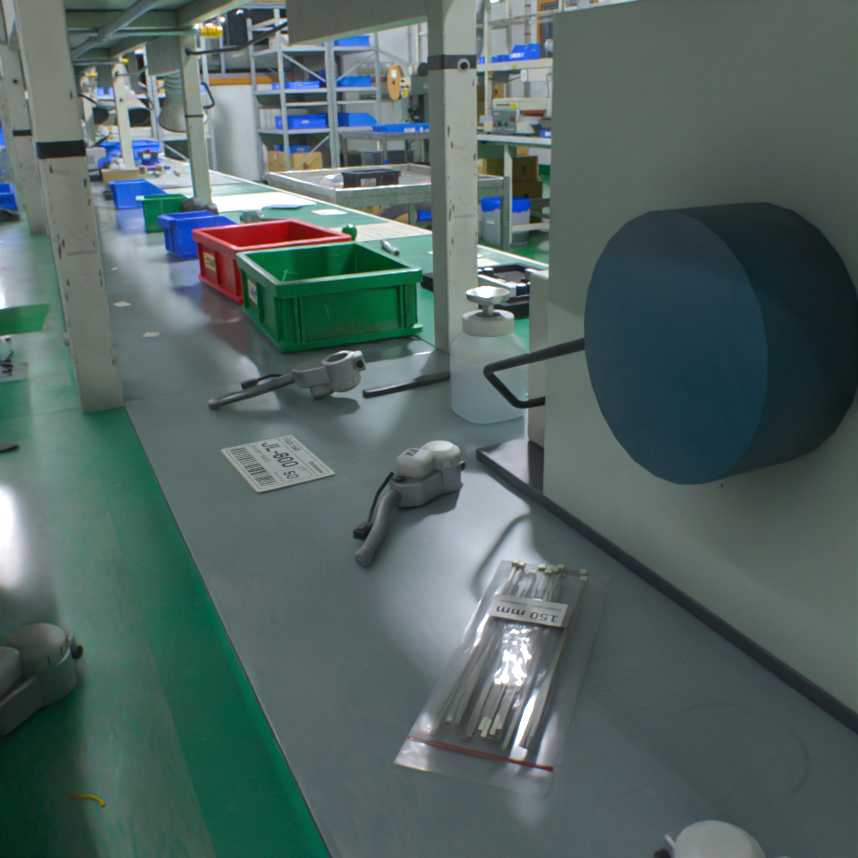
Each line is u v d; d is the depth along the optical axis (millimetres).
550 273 559
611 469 536
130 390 904
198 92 2083
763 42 372
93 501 651
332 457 722
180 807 365
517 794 369
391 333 1049
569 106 508
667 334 383
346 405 842
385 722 414
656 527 505
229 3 1595
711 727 404
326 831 352
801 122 362
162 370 968
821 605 400
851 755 383
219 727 412
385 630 487
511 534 588
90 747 400
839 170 350
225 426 796
